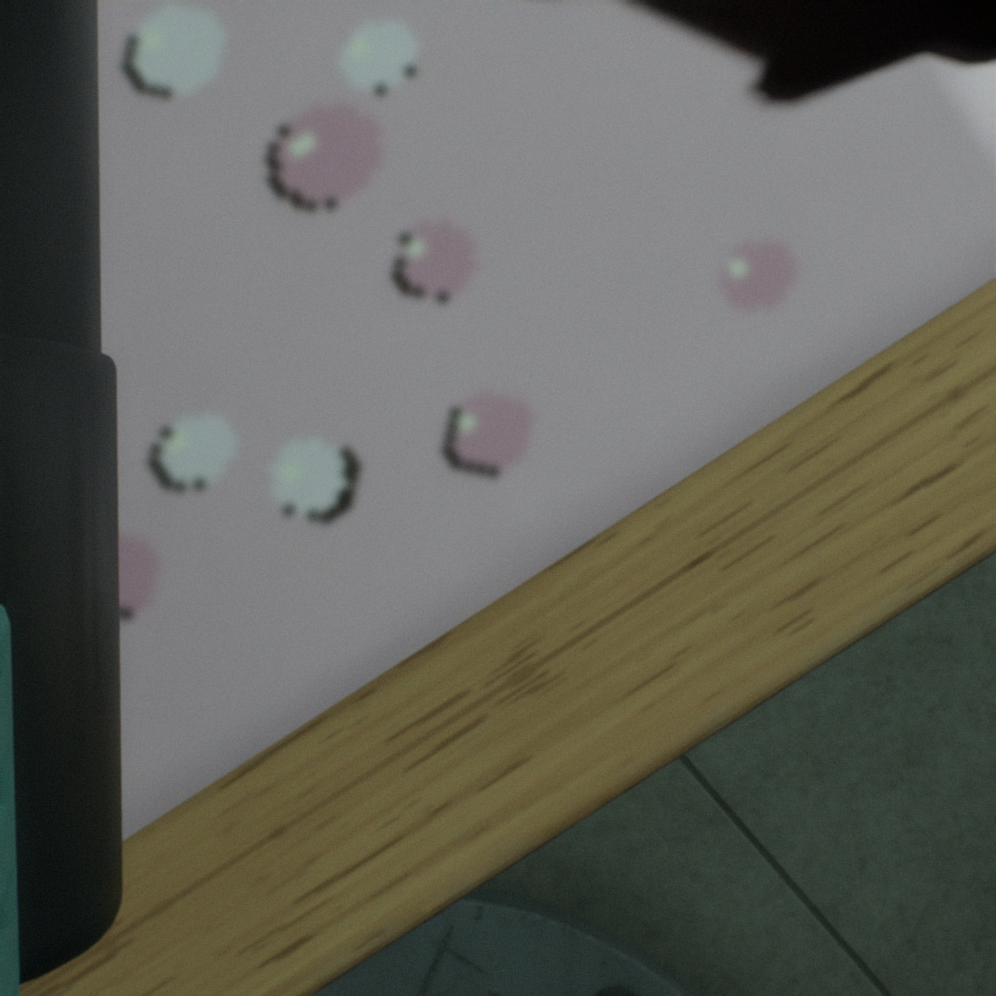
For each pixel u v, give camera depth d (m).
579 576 0.357
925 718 1.259
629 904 1.254
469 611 0.355
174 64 0.357
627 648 0.357
